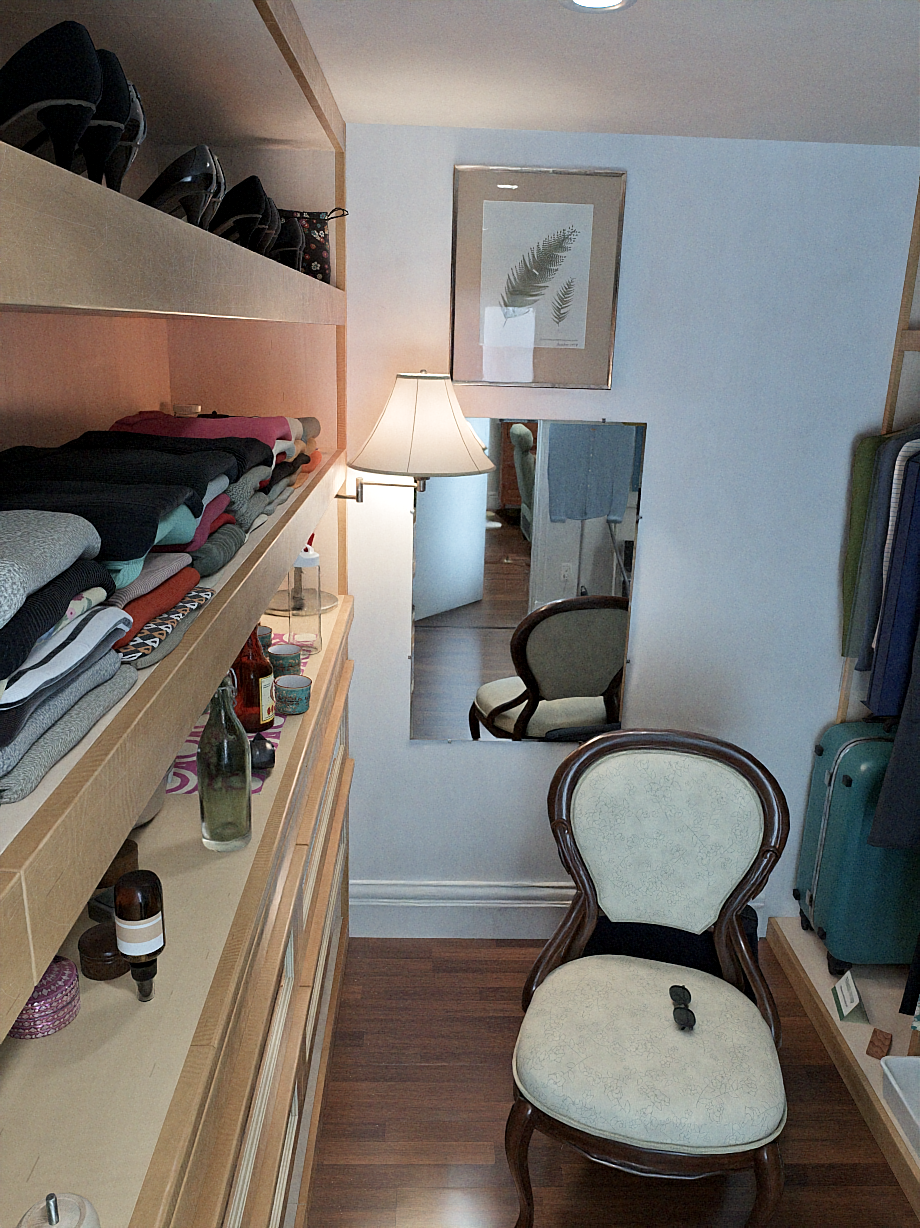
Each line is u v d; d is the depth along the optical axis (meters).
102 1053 0.924
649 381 2.439
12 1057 0.915
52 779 0.635
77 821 0.611
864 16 1.397
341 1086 2.308
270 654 1.904
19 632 0.594
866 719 2.670
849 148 2.290
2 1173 0.790
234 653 1.097
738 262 2.360
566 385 2.413
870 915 2.555
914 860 2.509
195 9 1.253
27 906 0.537
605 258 2.333
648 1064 1.783
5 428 1.464
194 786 1.464
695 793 2.062
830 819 2.582
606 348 2.396
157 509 0.850
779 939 2.821
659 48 1.588
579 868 2.123
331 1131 2.177
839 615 2.639
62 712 0.681
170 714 0.828
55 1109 0.856
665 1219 1.984
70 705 0.693
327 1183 2.043
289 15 1.386
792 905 2.910
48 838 0.565
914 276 2.356
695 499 2.532
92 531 0.736
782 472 2.517
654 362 2.425
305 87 1.638
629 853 2.083
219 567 1.130
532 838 2.816
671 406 2.459
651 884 2.075
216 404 2.390
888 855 2.507
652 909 2.081
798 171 2.302
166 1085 0.888
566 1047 1.826
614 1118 1.709
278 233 1.860
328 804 2.275
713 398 2.456
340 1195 2.015
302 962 1.778
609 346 2.390
